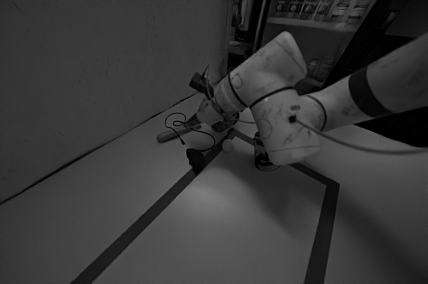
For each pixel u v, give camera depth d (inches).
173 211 13.85
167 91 24.93
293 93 9.59
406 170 17.43
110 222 12.97
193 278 10.36
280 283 10.18
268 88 9.78
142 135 21.59
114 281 10.11
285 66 9.16
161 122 23.92
